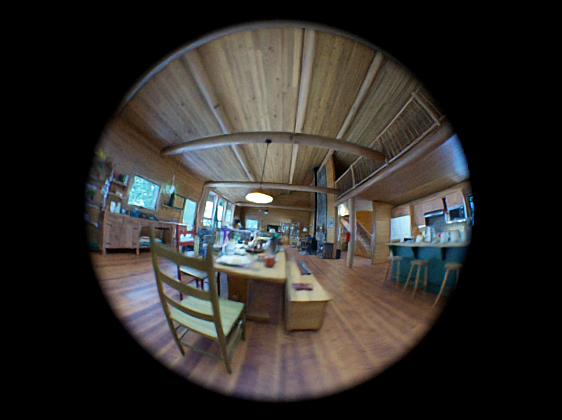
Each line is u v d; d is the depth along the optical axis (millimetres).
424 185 1572
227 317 507
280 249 1984
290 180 7418
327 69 1352
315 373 257
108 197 786
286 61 1168
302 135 1963
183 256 339
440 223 1362
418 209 2209
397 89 1042
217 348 431
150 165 1920
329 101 2435
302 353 483
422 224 1995
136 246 1351
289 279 1337
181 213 3502
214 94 1459
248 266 869
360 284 1786
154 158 1996
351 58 871
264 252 1605
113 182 878
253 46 710
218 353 382
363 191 2854
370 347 349
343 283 1970
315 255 5380
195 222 4402
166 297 329
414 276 1049
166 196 2742
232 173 5021
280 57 1056
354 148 1926
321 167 6818
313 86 1905
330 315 1008
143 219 1599
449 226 994
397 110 1672
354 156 4940
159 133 1657
